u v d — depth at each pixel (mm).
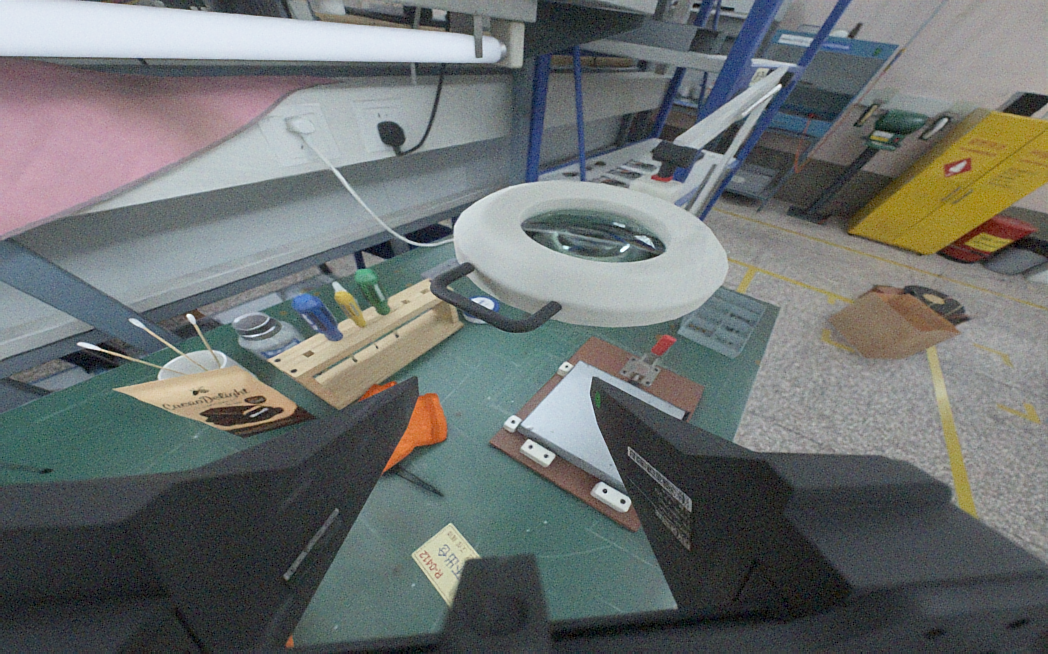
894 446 1265
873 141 2384
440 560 325
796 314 1841
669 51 557
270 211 585
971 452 1286
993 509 1122
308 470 63
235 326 418
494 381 489
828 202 3069
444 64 526
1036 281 2509
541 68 650
